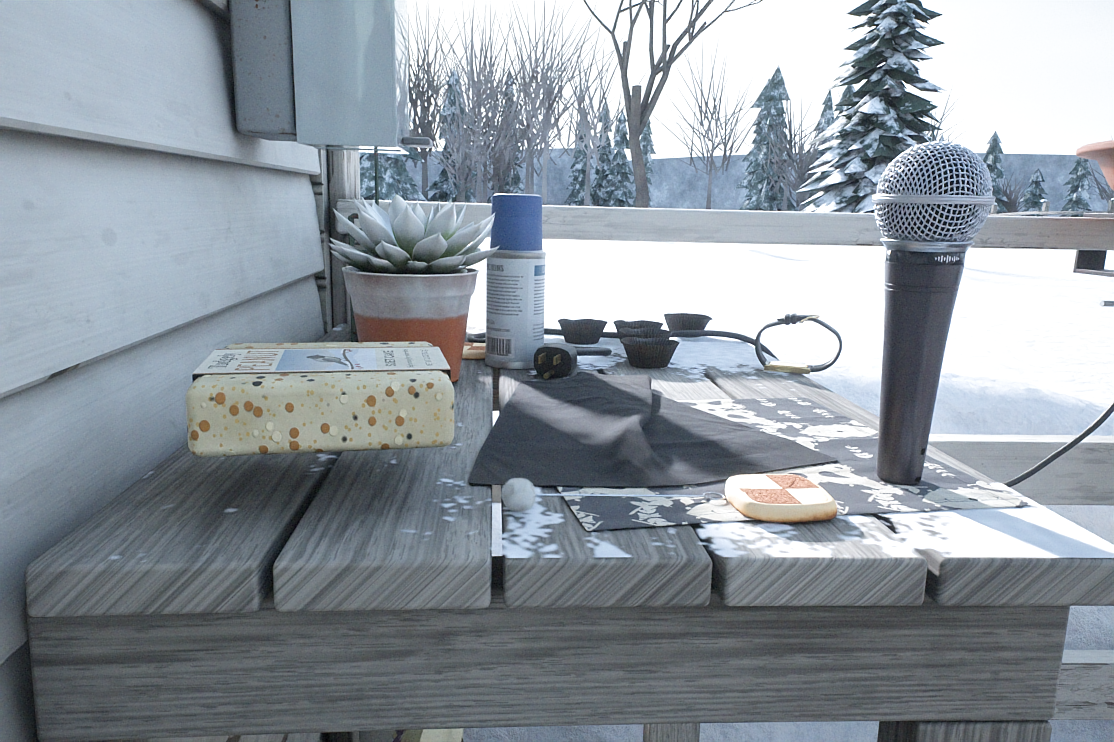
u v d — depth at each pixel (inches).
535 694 14.64
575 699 14.71
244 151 25.32
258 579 13.08
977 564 13.89
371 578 13.13
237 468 17.38
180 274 20.55
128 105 17.47
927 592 14.30
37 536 14.30
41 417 14.80
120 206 17.66
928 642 15.00
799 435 20.92
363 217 22.94
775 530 14.78
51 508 14.78
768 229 38.24
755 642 14.75
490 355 28.70
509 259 27.67
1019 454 43.67
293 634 14.06
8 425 13.87
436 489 16.42
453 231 25.45
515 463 17.96
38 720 14.04
